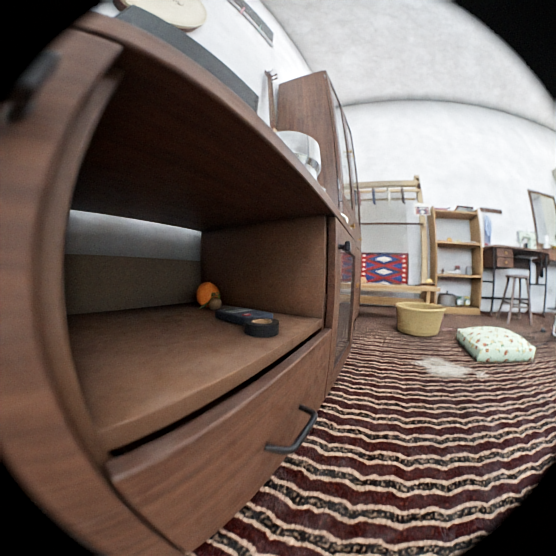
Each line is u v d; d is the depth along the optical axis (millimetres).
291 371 229
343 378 625
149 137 130
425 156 1833
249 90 587
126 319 298
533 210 965
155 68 57
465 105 1258
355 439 327
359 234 1377
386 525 99
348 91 1967
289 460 282
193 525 71
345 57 1321
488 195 1416
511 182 1146
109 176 179
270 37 778
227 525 126
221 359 193
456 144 1545
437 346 809
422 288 1329
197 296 472
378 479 202
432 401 397
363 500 164
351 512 145
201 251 591
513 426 145
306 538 106
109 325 247
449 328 1094
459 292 1745
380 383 561
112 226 363
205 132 140
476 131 1297
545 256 757
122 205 292
